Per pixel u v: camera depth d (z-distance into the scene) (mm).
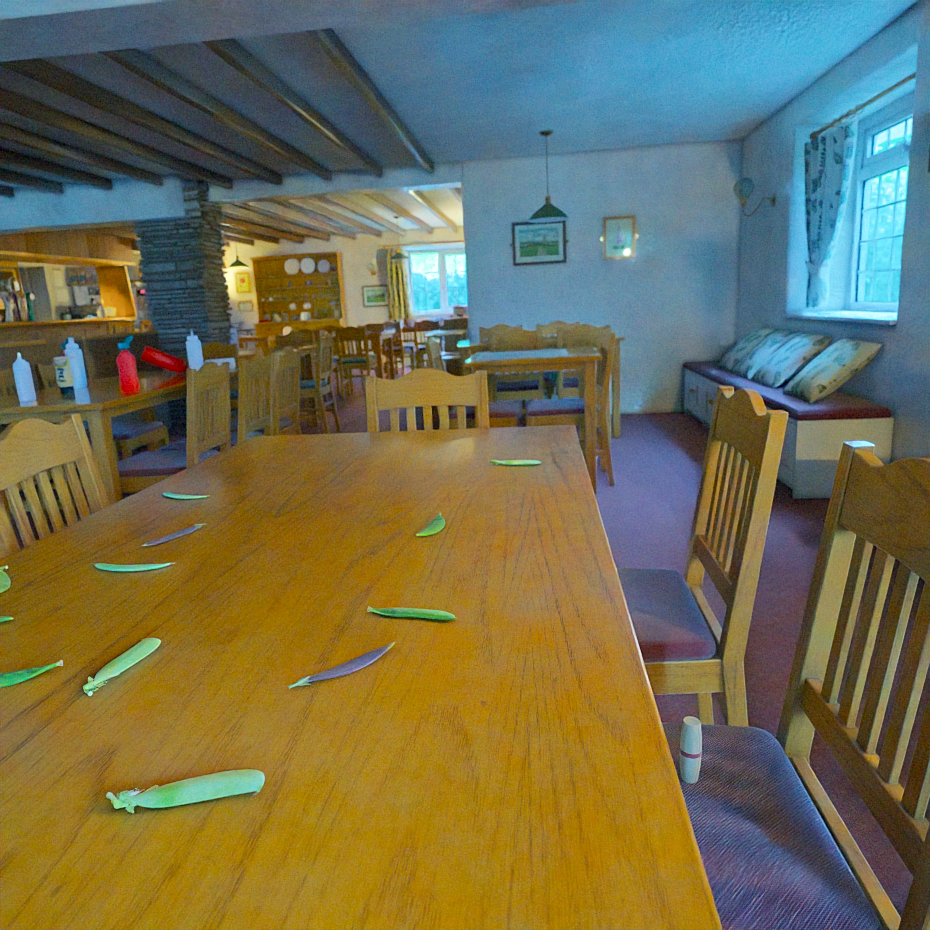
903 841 678
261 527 1008
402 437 1641
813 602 914
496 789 440
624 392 6243
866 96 3889
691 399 5857
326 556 874
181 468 2896
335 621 690
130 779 469
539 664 587
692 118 4942
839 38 3476
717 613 2318
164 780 466
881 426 3392
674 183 5815
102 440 2770
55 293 12282
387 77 3682
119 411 2880
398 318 12160
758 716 1751
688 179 5798
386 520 1008
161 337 6328
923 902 628
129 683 594
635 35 3289
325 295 12273
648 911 347
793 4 3026
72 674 614
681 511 3413
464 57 3458
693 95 4350
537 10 2939
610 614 672
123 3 2093
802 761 944
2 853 409
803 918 668
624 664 579
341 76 3626
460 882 371
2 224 6075
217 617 714
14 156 4795
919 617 698
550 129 5025
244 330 12086
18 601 785
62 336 9542
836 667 857
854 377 3806
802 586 2490
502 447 1466
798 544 2892
